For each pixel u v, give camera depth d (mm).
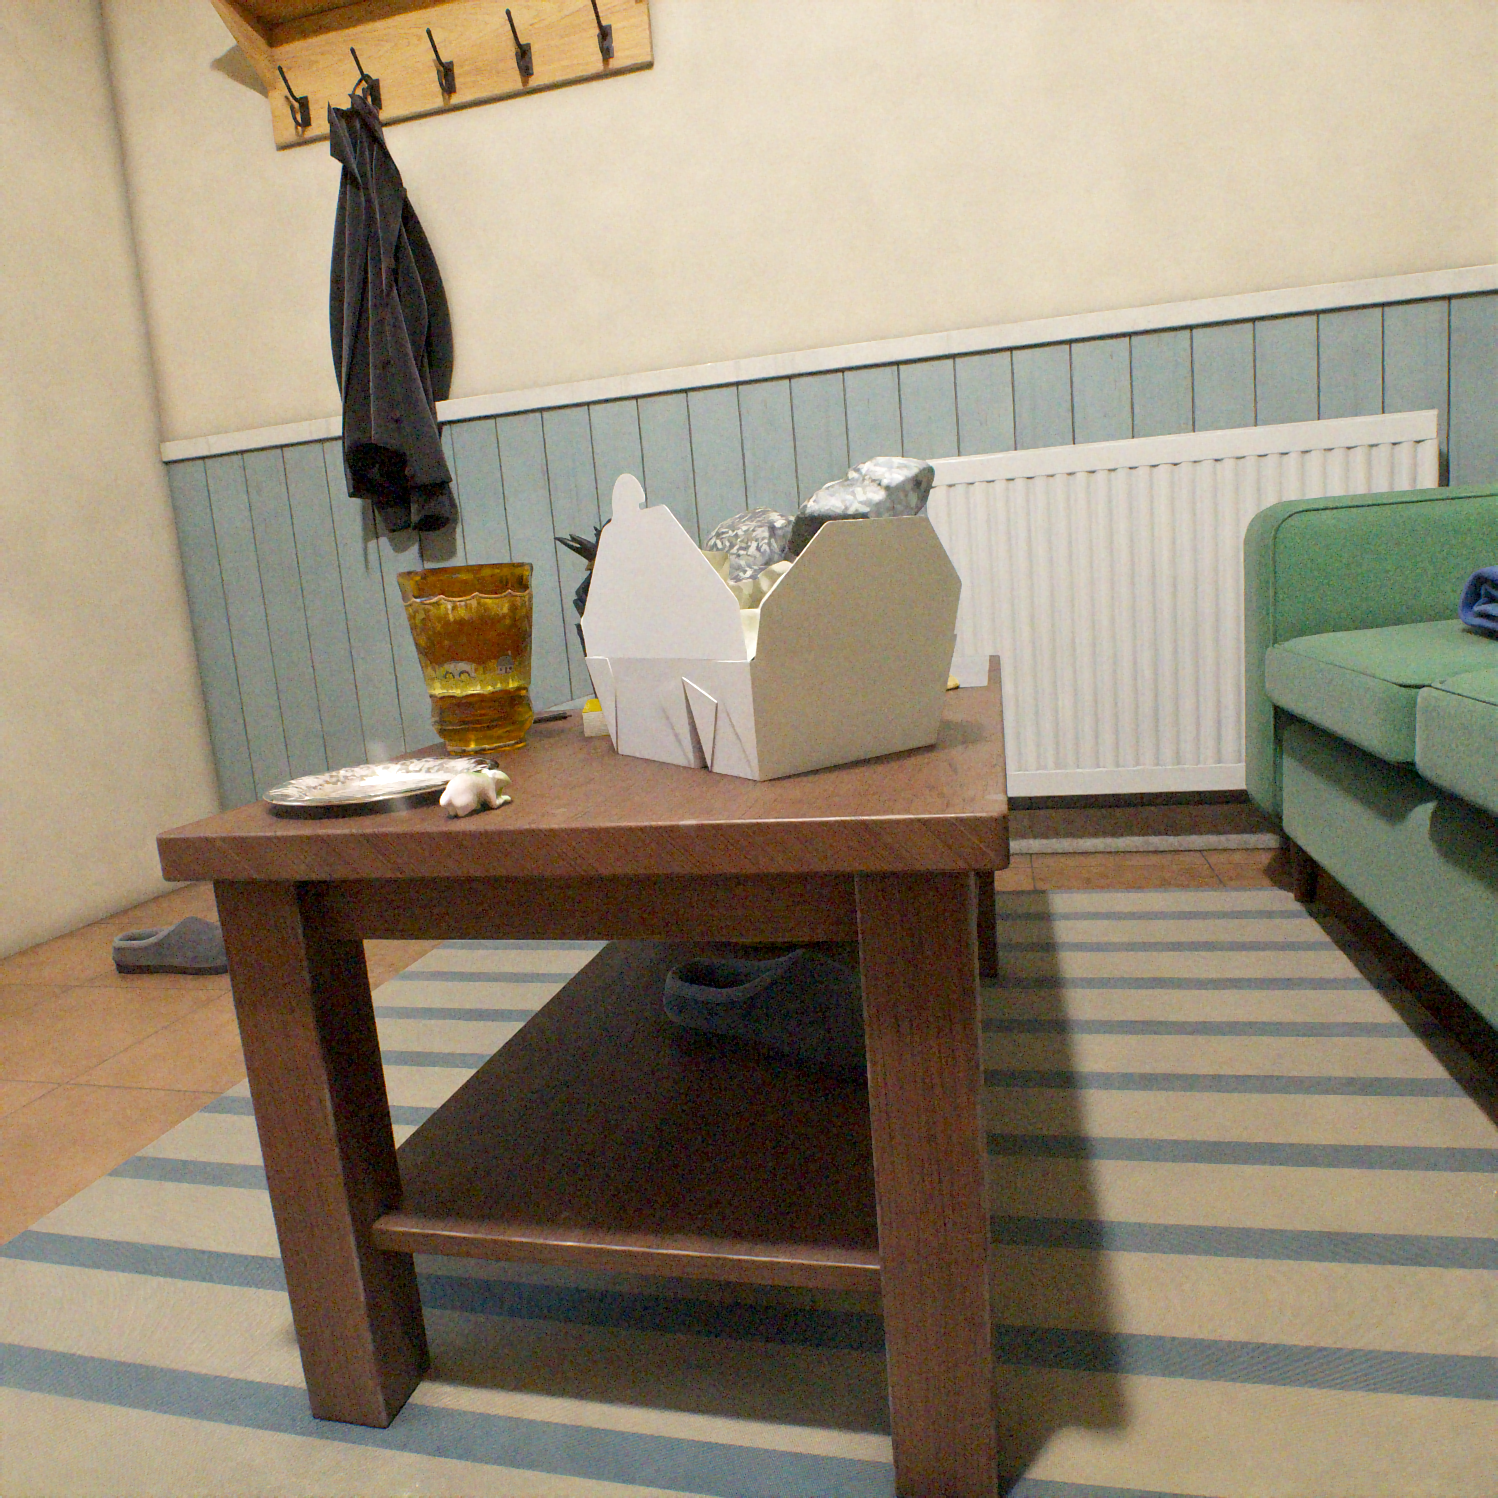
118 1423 694
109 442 2064
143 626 2134
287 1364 742
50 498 1926
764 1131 752
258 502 2172
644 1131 765
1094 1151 932
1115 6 1660
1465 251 1609
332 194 2022
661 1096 817
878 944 536
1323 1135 922
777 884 564
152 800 2138
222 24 2012
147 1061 1310
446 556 2095
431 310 1986
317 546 2159
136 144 2100
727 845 524
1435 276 1610
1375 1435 603
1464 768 775
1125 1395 653
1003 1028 1199
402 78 1929
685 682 653
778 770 622
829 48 1770
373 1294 669
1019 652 1785
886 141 1776
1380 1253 761
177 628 2225
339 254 1889
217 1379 731
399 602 2138
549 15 1847
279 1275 847
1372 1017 1141
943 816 497
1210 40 1638
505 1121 797
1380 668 1004
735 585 702
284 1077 640
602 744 826
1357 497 1367
